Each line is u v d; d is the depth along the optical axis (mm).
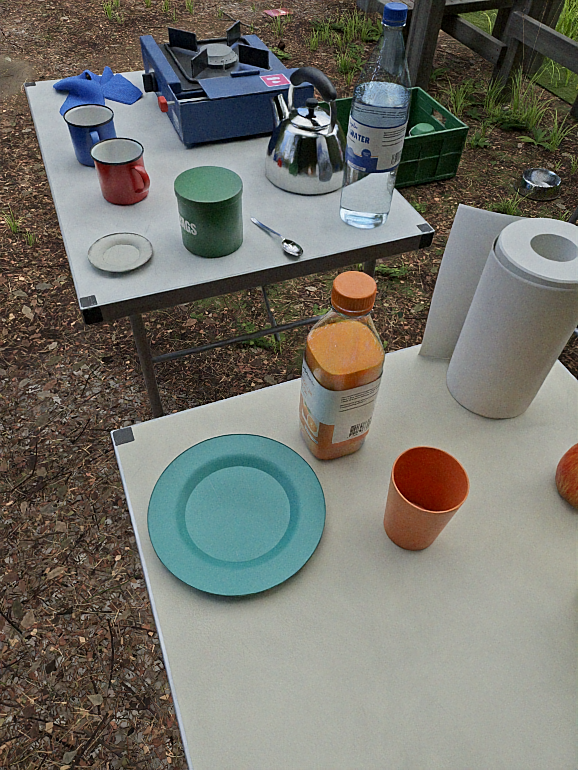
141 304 856
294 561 570
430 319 738
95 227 952
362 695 509
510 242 589
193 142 1124
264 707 500
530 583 580
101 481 1429
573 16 3659
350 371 553
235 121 1125
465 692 514
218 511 614
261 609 554
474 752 485
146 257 886
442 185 2408
